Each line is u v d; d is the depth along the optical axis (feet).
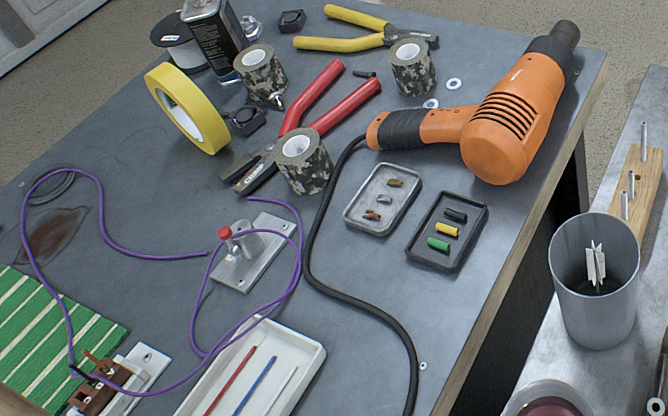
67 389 1.834
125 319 1.997
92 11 9.036
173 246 2.182
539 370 1.742
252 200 2.293
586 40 7.438
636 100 2.445
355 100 2.553
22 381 1.867
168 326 1.963
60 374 1.870
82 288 2.099
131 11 8.993
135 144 2.574
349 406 1.727
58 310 2.029
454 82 2.635
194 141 2.496
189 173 2.424
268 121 2.587
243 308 1.980
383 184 2.267
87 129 2.673
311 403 1.744
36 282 2.117
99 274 2.132
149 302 2.032
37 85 7.971
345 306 1.946
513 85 2.194
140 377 1.805
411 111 2.352
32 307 2.048
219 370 1.823
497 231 2.083
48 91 7.857
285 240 2.133
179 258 2.143
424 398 1.721
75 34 8.721
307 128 2.288
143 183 2.412
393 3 8.424
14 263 2.204
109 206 2.347
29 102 7.739
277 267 2.075
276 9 3.175
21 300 2.072
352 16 2.968
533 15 7.899
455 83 2.630
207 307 1.996
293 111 2.531
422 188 2.247
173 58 2.894
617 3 7.890
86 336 1.951
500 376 2.892
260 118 2.562
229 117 2.559
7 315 2.036
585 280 1.901
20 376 1.879
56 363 1.897
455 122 2.244
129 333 1.960
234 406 1.751
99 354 1.902
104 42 8.502
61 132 7.272
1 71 8.106
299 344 1.861
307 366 1.766
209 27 2.594
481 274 1.975
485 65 2.691
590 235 1.774
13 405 0.520
